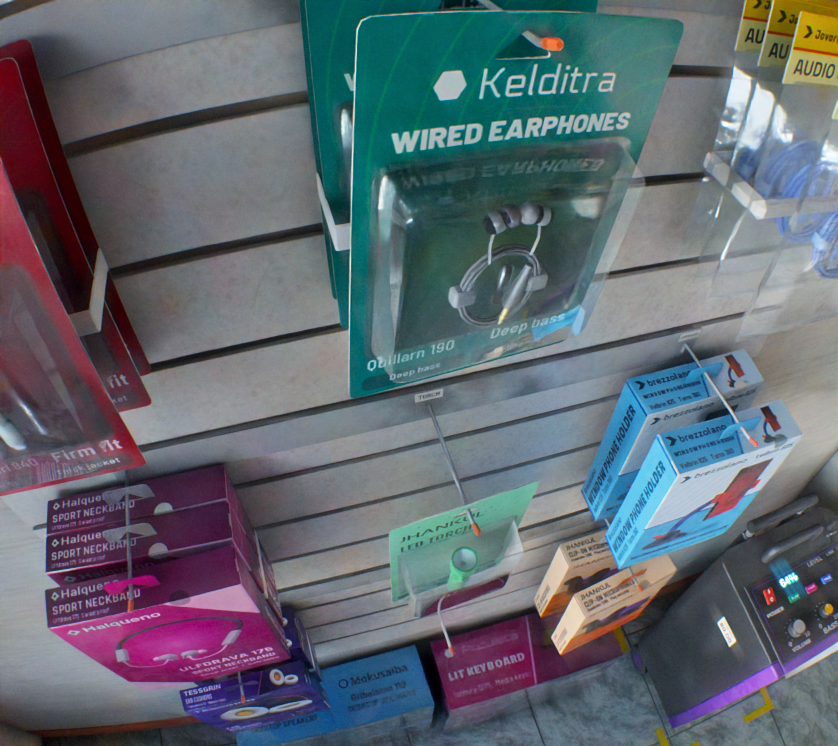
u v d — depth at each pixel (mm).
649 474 634
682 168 469
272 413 562
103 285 358
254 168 375
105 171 343
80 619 474
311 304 476
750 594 1056
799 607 1027
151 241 392
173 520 542
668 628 1355
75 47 276
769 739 1397
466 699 1204
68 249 321
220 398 527
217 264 423
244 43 311
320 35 281
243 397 534
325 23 277
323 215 401
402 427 635
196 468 588
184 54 305
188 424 541
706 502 660
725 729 1438
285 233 436
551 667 1243
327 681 1219
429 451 684
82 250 325
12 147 264
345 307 425
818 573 1069
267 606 635
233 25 299
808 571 1074
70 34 269
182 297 435
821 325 777
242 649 627
